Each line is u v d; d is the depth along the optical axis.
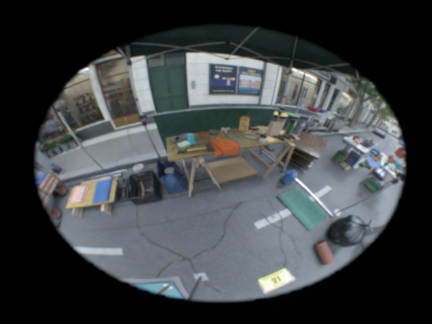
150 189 1.455
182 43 0.541
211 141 1.168
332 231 0.815
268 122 1.769
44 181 0.692
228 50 0.715
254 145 1.130
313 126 2.935
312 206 1.222
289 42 0.517
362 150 1.317
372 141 1.470
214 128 1.571
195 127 1.461
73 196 0.940
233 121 1.568
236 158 1.983
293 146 1.219
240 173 1.696
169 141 1.172
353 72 0.418
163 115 1.175
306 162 1.783
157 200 1.303
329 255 0.576
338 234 0.697
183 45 0.566
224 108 1.357
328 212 1.117
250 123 1.689
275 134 1.343
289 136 1.351
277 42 0.555
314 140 1.968
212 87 3.103
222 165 1.831
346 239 0.581
